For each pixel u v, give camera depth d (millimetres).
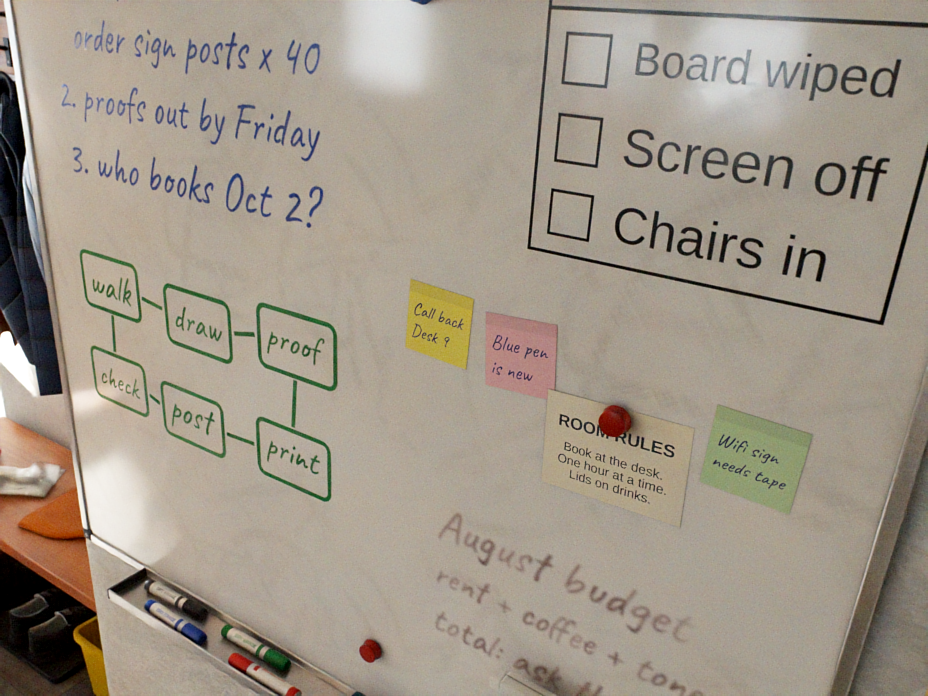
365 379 892
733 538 703
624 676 815
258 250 926
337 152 819
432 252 790
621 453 739
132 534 1278
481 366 799
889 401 599
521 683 846
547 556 824
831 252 591
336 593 1035
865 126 555
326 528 1007
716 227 632
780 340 630
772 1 564
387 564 964
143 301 1078
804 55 563
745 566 705
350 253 850
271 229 904
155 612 1187
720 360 662
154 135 966
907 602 650
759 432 661
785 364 634
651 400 707
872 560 638
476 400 815
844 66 552
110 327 1139
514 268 744
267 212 899
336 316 888
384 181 797
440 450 862
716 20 587
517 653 889
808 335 617
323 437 959
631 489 744
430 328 819
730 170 613
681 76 612
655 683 796
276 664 1107
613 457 745
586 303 714
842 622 671
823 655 689
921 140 540
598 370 727
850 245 583
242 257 944
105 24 955
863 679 691
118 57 960
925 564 634
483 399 810
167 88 929
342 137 810
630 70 632
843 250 586
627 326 699
